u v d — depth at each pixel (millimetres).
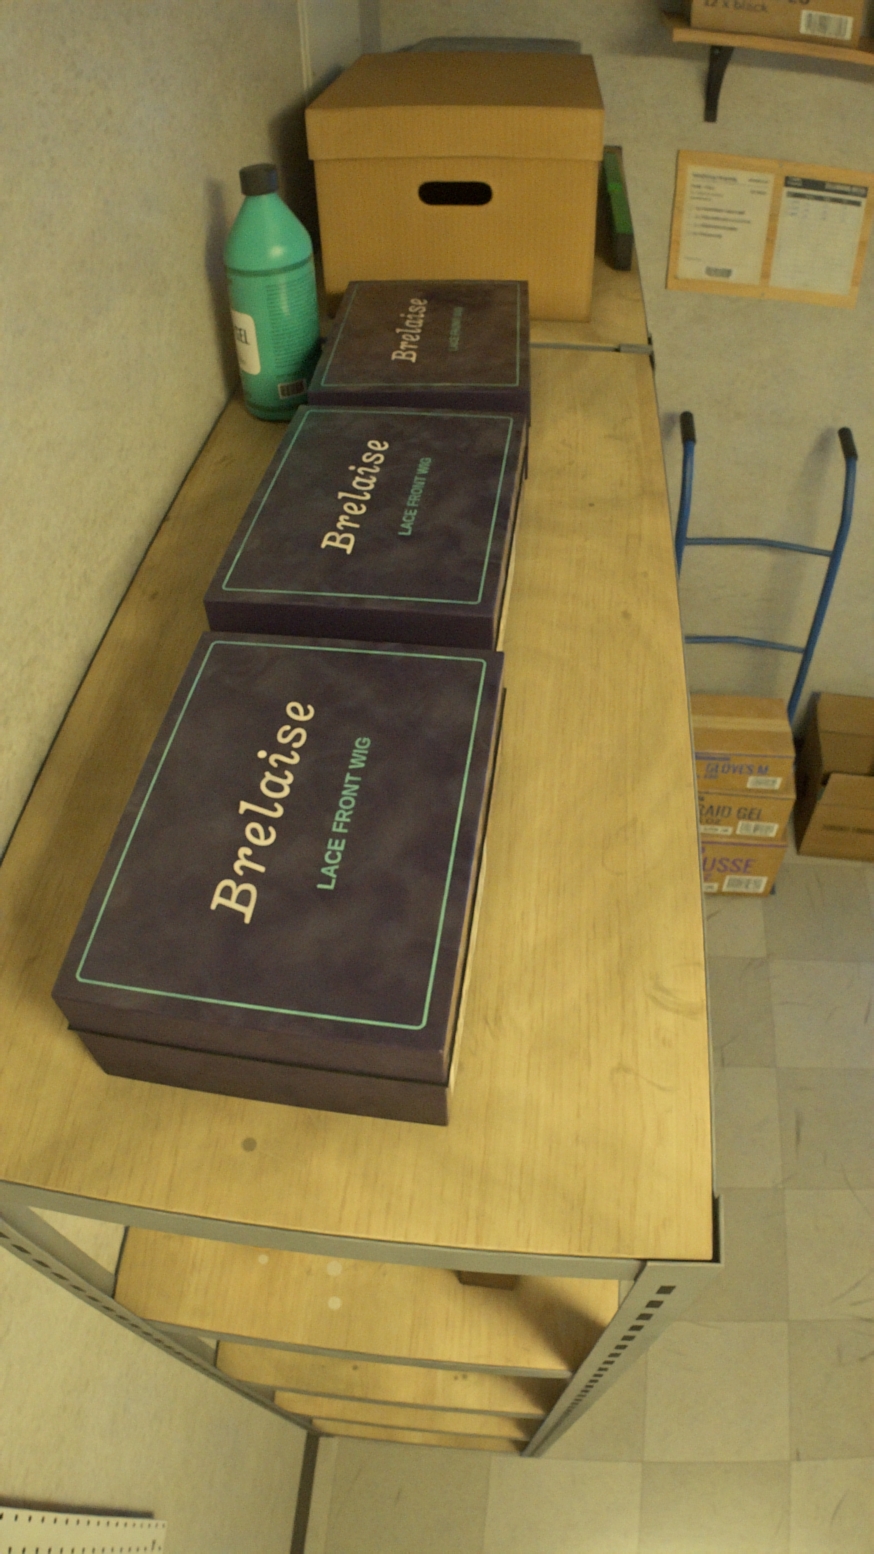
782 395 2047
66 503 678
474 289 964
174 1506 939
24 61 508
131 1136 496
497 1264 473
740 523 2316
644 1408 1792
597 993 550
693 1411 1782
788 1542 1585
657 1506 1656
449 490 713
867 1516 1602
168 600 780
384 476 727
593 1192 476
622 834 622
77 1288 688
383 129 943
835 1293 1926
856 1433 1721
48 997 549
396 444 757
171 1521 925
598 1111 505
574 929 578
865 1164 2117
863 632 2520
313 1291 803
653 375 1024
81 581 717
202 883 492
